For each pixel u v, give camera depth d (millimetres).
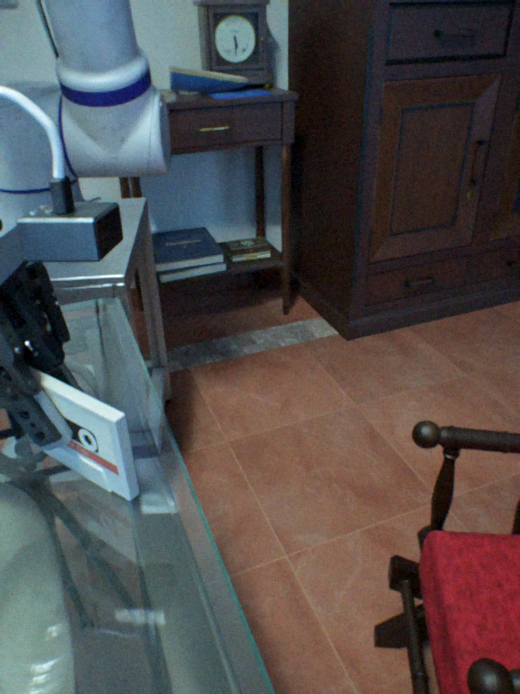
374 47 1511
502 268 2100
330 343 1943
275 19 1909
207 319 2107
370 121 1610
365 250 1820
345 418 1590
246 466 1431
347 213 1796
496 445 760
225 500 1334
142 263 1419
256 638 1041
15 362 322
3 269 305
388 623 1009
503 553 776
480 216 1935
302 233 2154
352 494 1343
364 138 1627
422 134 1712
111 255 1056
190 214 2125
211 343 1956
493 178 1877
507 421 1567
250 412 1621
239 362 1849
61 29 860
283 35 1944
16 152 1001
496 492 1341
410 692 955
